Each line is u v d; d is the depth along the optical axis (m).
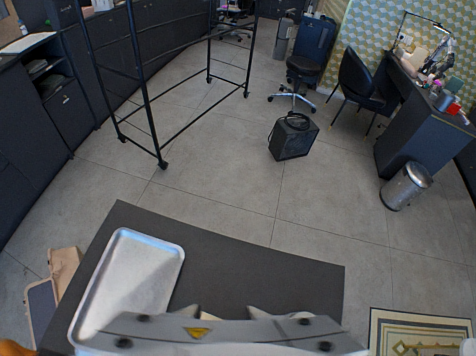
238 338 0.079
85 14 1.177
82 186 1.382
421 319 0.961
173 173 1.516
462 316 0.946
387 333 0.929
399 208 1.414
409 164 1.265
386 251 1.254
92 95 1.502
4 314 0.801
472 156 1.647
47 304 0.781
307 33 1.907
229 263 0.409
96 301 0.332
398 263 1.201
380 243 1.290
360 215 1.419
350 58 1.465
